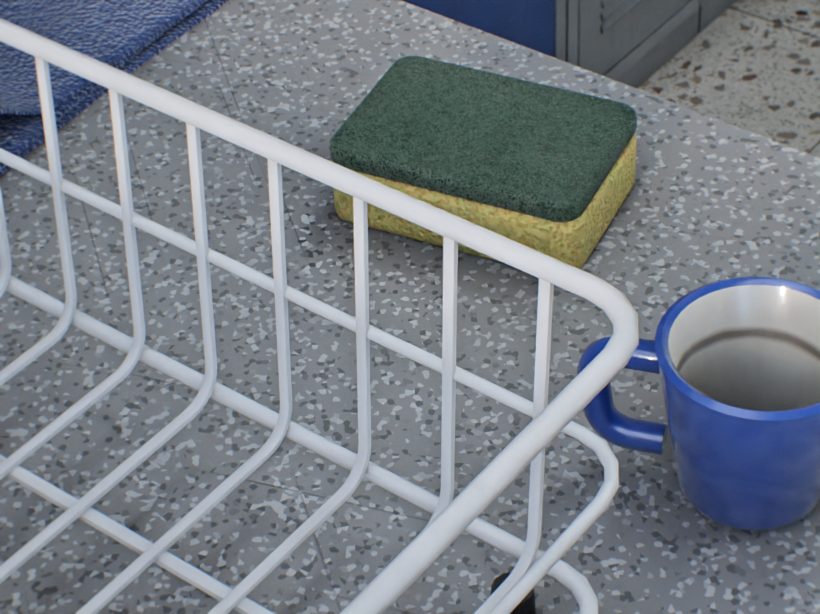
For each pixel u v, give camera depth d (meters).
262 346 0.677
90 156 0.763
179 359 0.674
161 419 0.653
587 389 0.473
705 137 0.757
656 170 0.743
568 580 0.562
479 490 0.448
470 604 0.588
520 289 0.695
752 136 0.756
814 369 0.609
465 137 0.708
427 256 0.710
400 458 0.635
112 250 0.720
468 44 0.811
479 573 0.597
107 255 0.718
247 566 0.603
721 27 2.476
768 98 2.359
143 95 0.572
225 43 0.818
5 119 0.774
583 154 0.698
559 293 0.692
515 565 0.599
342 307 0.691
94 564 0.606
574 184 0.685
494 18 2.040
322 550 0.607
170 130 0.774
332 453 0.604
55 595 0.597
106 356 0.677
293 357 0.673
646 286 0.693
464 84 0.733
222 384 0.664
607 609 0.585
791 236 0.711
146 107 0.786
